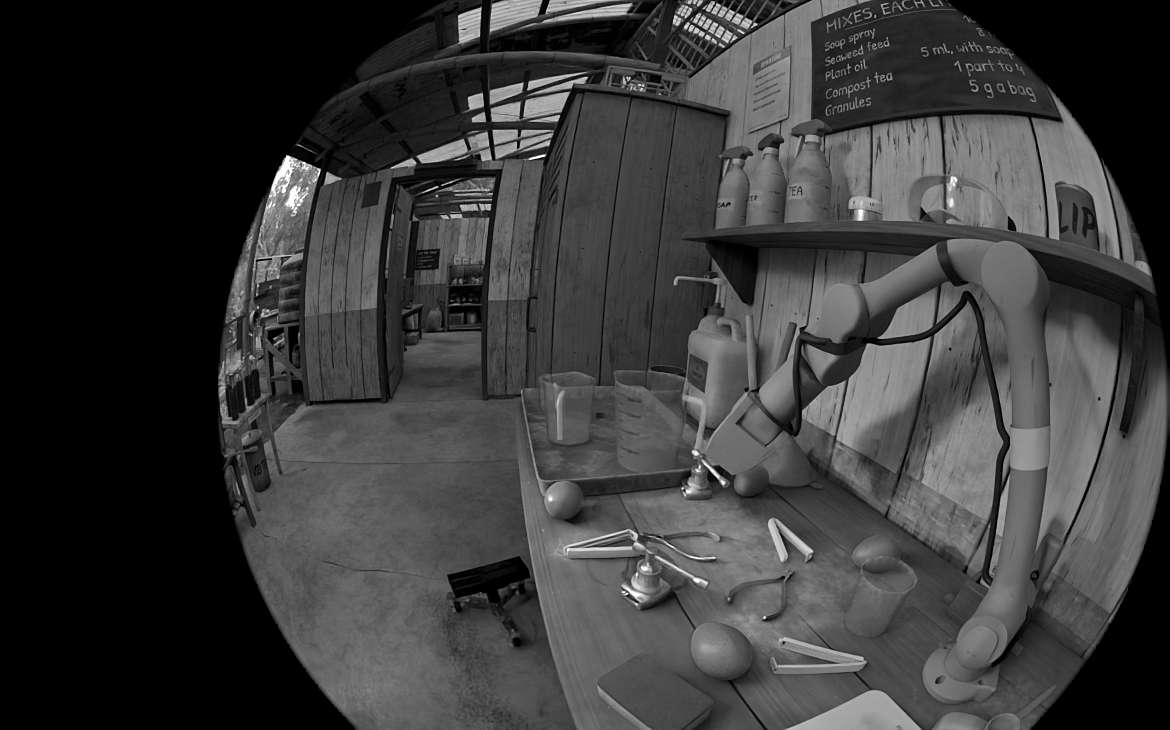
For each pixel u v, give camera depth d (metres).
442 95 2.594
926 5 0.331
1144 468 0.218
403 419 2.754
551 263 1.124
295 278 2.449
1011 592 0.267
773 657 0.388
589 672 0.343
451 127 2.536
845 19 0.575
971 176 0.479
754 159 1.066
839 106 0.703
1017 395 0.285
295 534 1.126
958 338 0.567
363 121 2.047
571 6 1.792
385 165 3.669
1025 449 0.274
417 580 1.271
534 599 1.372
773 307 1.044
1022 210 0.405
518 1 1.419
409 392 3.367
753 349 0.968
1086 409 0.345
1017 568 0.268
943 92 0.447
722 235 0.892
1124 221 0.199
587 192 1.091
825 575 0.539
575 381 1.265
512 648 1.106
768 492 0.775
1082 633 0.251
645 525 0.632
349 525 1.411
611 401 1.196
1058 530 0.373
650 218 1.195
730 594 0.481
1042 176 0.349
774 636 0.422
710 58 1.249
